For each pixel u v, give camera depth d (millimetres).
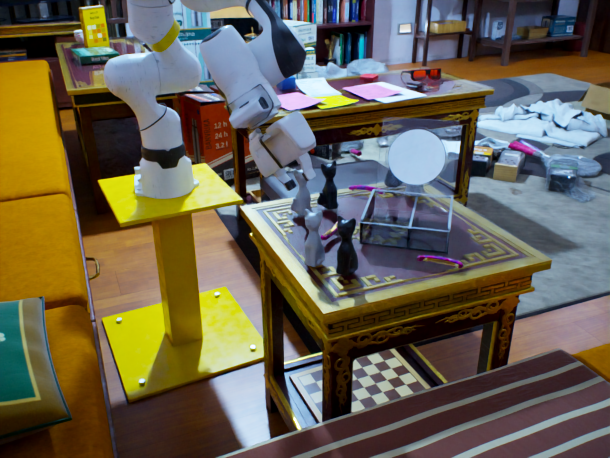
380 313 1113
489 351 1314
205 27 3591
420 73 2620
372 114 2354
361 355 1157
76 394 1092
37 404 957
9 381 977
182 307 1867
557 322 2038
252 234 1465
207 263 2424
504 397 1065
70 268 1507
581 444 966
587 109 4303
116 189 1749
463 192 2710
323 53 5747
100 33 3432
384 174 2130
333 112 2263
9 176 2086
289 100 2361
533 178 3202
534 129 3832
